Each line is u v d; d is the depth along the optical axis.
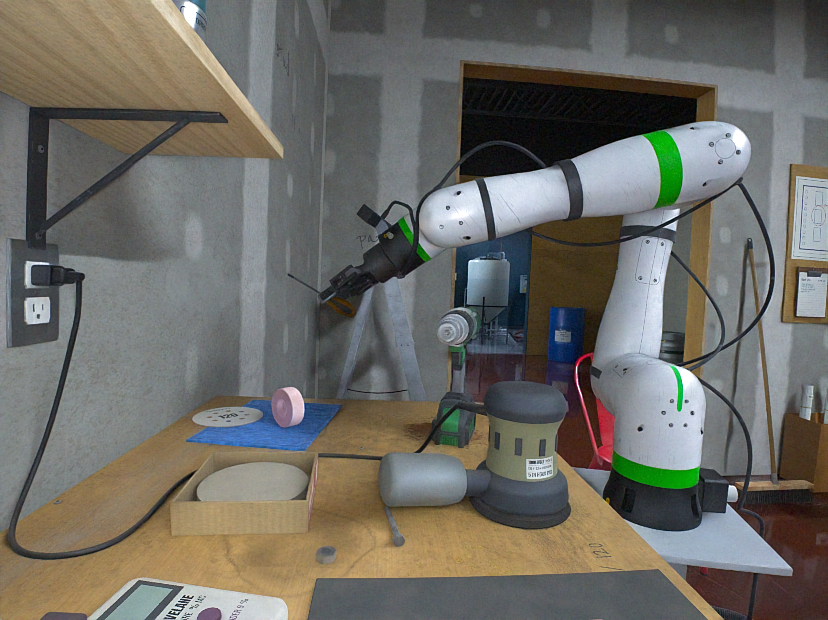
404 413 0.890
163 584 0.314
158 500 0.481
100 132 0.515
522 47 2.445
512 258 12.758
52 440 0.489
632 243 0.850
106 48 0.320
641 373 0.691
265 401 0.917
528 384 0.517
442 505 0.467
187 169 0.807
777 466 2.675
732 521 0.674
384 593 0.352
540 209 0.686
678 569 0.669
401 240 0.835
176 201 0.771
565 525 0.475
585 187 0.665
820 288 2.587
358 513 0.487
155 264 0.710
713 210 2.561
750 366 2.627
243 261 1.147
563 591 0.360
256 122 0.490
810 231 2.587
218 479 0.503
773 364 2.636
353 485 0.557
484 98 6.796
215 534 0.428
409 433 0.768
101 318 0.575
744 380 2.629
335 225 2.435
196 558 0.389
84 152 0.526
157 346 0.726
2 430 0.419
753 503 2.267
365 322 2.311
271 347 1.459
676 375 0.655
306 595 0.350
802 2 2.531
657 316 0.836
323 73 2.241
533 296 7.612
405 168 2.442
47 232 0.473
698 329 2.630
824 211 2.587
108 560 0.376
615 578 0.378
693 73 2.512
